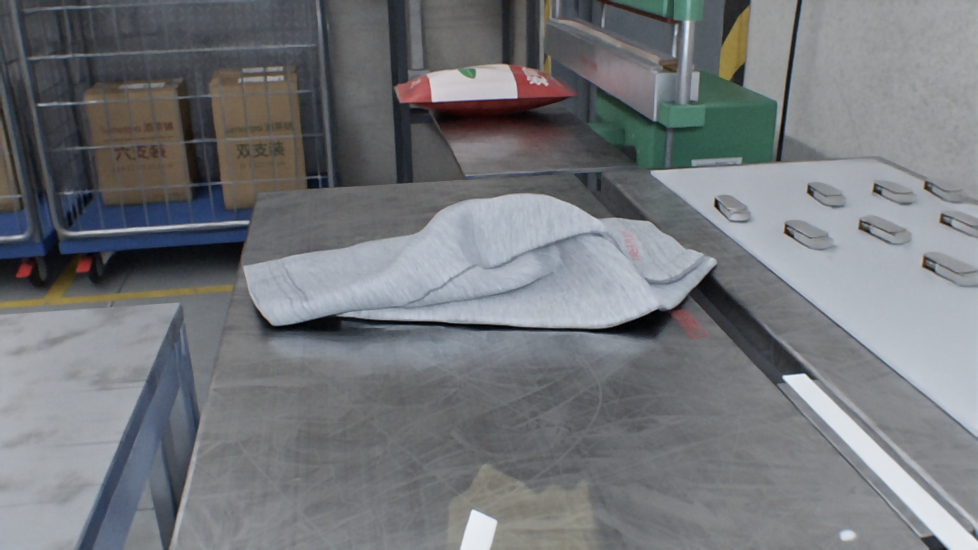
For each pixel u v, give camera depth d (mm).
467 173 864
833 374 441
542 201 536
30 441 507
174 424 687
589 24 1155
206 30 2823
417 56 2953
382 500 350
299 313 493
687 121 813
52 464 485
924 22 876
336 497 353
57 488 465
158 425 600
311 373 449
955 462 368
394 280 496
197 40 2830
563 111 1128
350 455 380
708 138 984
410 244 514
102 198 2788
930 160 885
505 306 510
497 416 408
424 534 331
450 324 500
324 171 3026
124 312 674
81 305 2410
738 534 328
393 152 3083
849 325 485
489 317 497
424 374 446
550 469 369
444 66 3001
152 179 2703
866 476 363
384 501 350
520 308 508
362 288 493
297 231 651
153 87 2636
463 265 505
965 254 583
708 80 1101
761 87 1235
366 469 370
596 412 410
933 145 878
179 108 2641
